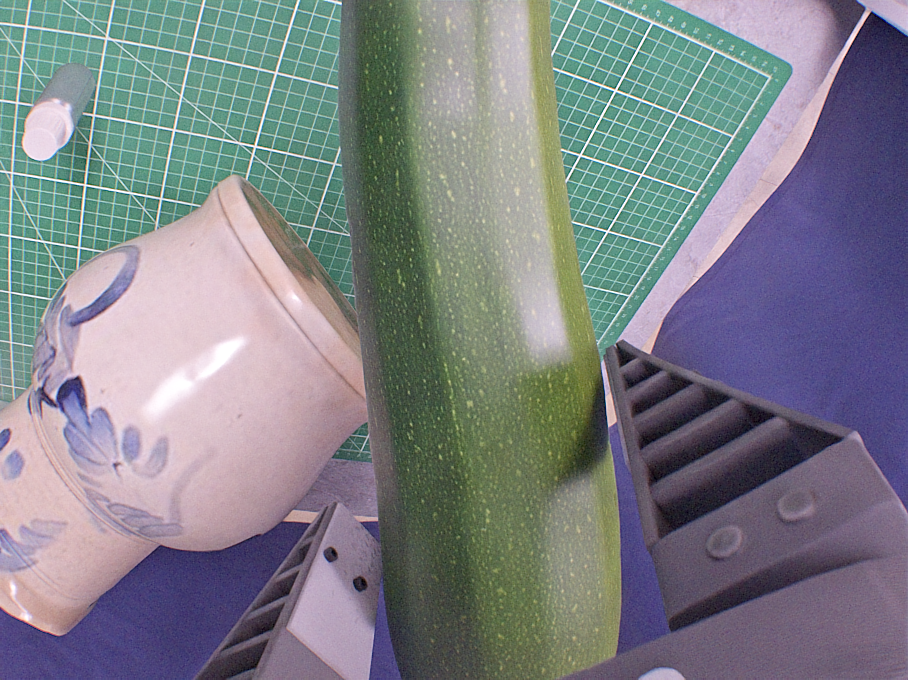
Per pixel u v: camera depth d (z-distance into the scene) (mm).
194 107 406
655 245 544
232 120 417
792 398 472
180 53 381
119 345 330
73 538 363
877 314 426
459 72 106
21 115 382
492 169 112
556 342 123
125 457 328
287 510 401
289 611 128
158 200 444
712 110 467
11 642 502
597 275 555
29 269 458
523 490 126
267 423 353
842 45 445
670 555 80
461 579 131
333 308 400
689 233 541
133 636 560
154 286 345
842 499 70
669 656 62
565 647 135
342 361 353
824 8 423
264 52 392
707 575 74
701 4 414
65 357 333
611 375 130
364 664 135
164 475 334
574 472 129
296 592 133
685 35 426
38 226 437
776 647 56
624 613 602
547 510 127
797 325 482
